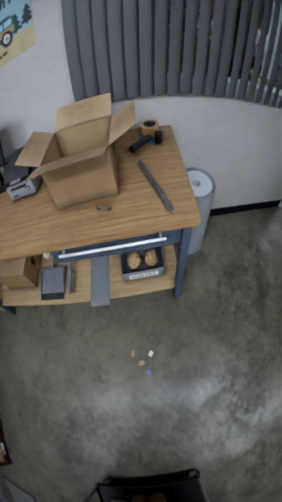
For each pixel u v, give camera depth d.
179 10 0.545
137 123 1.007
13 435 0.522
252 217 1.892
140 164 0.810
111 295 1.178
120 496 0.461
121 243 0.724
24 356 0.991
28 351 1.026
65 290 1.157
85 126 0.675
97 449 0.739
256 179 1.598
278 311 1.362
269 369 1.110
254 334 1.270
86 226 0.632
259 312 1.364
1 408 0.621
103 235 0.619
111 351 1.167
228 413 0.955
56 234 0.606
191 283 1.489
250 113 1.081
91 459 0.676
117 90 0.794
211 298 1.428
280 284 1.495
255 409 0.950
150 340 1.238
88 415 0.880
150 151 0.882
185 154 1.258
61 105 0.769
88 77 0.690
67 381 0.987
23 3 0.226
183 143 1.187
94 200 0.699
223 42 0.732
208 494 0.564
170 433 0.880
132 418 0.922
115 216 0.662
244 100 1.004
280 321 1.314
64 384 0.968
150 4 0.502
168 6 0.528
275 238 1.764
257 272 1.557
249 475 0.625
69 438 0.733
